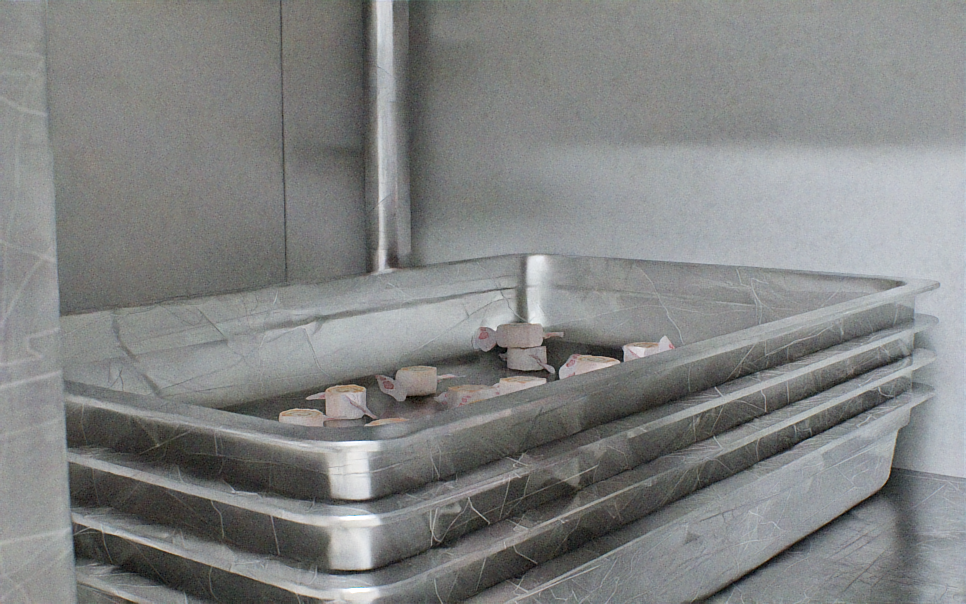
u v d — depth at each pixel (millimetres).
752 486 563
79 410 457
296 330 756
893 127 842
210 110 987
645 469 502
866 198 860
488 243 1064
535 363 809
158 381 674
